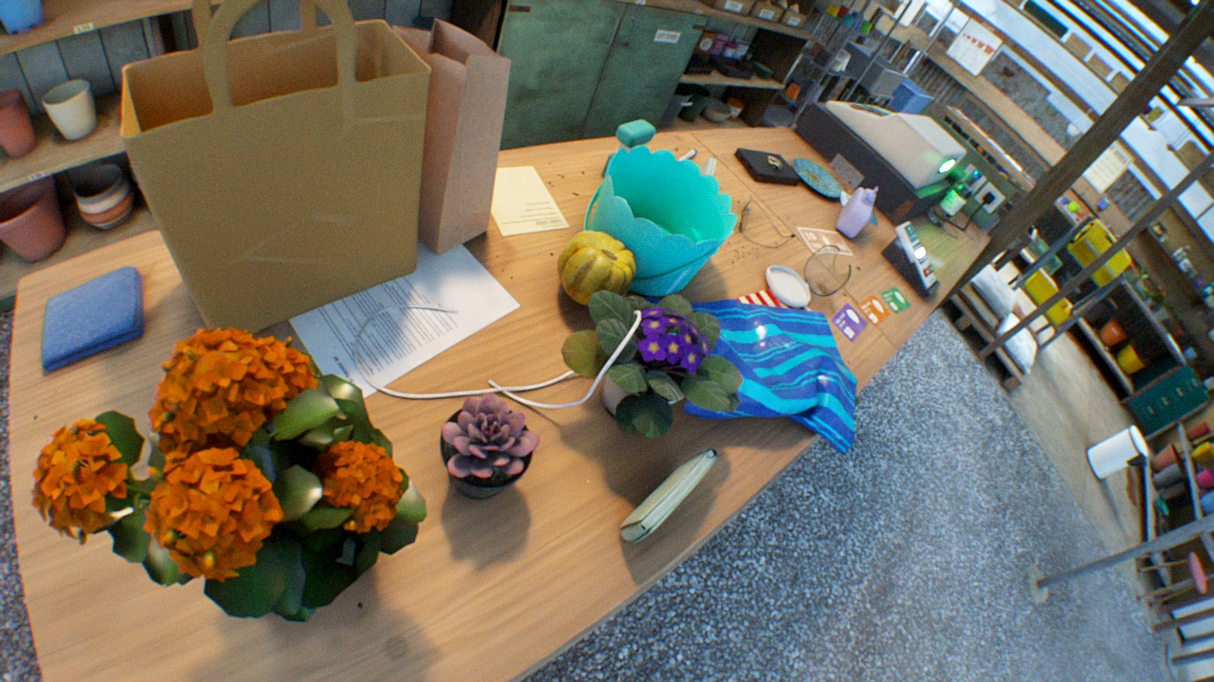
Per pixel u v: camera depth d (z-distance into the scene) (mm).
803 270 825
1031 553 1839
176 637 264
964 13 4112
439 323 526
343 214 416
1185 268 2931
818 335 719
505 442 369
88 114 927
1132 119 916
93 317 359
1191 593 1734
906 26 3919
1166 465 2628
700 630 1256
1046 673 1423
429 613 355
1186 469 2604
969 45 4225
